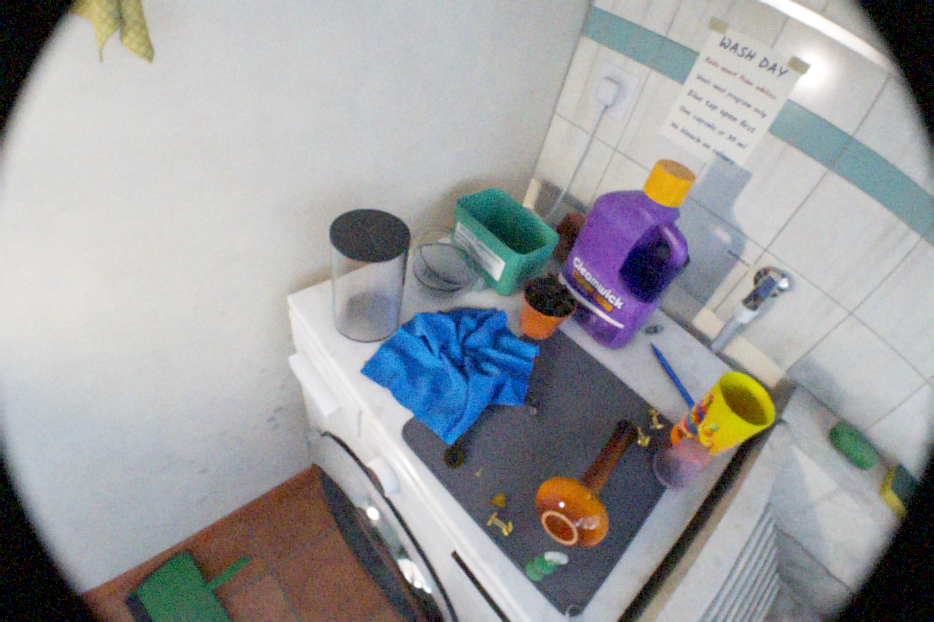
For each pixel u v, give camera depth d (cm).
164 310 56.2
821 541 59.2
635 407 61.8
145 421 66.5
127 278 49.5
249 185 53.2
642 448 57.3
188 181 47.4
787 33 51.0
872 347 56.6
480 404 54.1
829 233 56.6
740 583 52.8
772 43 53.0
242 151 49.6
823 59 49.0
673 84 65.9
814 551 60.5
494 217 81.1
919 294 49.2
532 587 43.2
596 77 75.4
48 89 31.6
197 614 94.5
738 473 58.6
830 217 55.8
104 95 35.8
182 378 66.4
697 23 59.3
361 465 73.7
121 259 47.5
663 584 47.1
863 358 58.1
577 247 67.6
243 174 51.7
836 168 53.0
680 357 71.1
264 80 45.8
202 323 62.3
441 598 61.1
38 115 32.2
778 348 68.3
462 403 54.3
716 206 68.2
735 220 66.7
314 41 46.5
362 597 106.7
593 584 44.1
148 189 44.7
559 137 86.6
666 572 49.8
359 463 74.3
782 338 67.3
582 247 66.3
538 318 62.8
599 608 42.7
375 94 56.7
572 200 90.1
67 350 49.1
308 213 62.6
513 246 80.0
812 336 63.3
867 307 55.6
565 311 64.2
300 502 120.3
